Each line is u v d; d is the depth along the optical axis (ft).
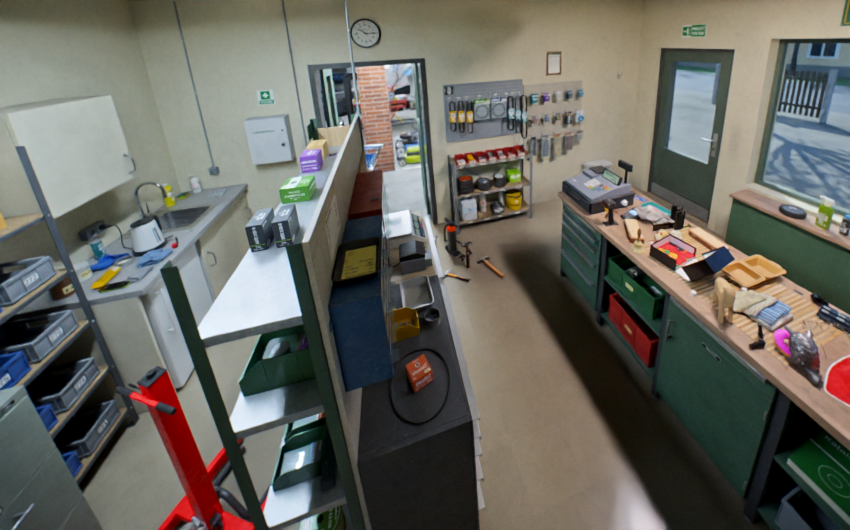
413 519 3.484
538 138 12.951
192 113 9.144
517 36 11.812
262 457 5.258
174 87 8.872
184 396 6.245
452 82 11.420
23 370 4.233
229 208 8.958
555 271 9.573
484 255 10.452
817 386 3.550
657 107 13.283
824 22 7.664
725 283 4.628
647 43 13.254
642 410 5.786
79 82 6.599
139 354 5.703
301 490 3.168
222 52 9.066
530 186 12.230
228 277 8.479
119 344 5.562
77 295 5.025
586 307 8.198
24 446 3.476
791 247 8.191
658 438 5.347
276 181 10.274
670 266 5.574
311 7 9.544
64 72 6.296
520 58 12.037
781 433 3.822
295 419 2.745
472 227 12.092
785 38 8.497
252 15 9.108
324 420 3.648
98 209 6.733
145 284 5.627
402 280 5.596
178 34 8.645
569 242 8.307
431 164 11.807
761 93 9.222
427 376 3.792
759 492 4.126
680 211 6.579
